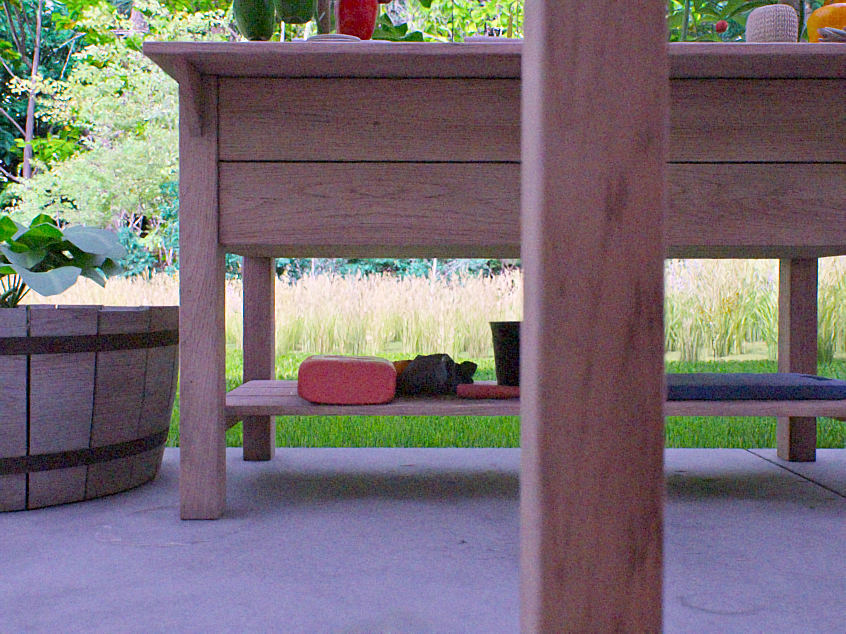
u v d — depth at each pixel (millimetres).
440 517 1382
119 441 1520
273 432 1882
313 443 2086
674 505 1465
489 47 1233
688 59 1257
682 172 1360
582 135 277
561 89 277
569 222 278
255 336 1842
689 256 1758
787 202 1361
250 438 1846
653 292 278
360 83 1356
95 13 13129
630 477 279
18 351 1365
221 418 1387
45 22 28601
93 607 984
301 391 1420
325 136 1358
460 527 1323
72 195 12103
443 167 1359
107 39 15024
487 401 1485
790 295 1843
